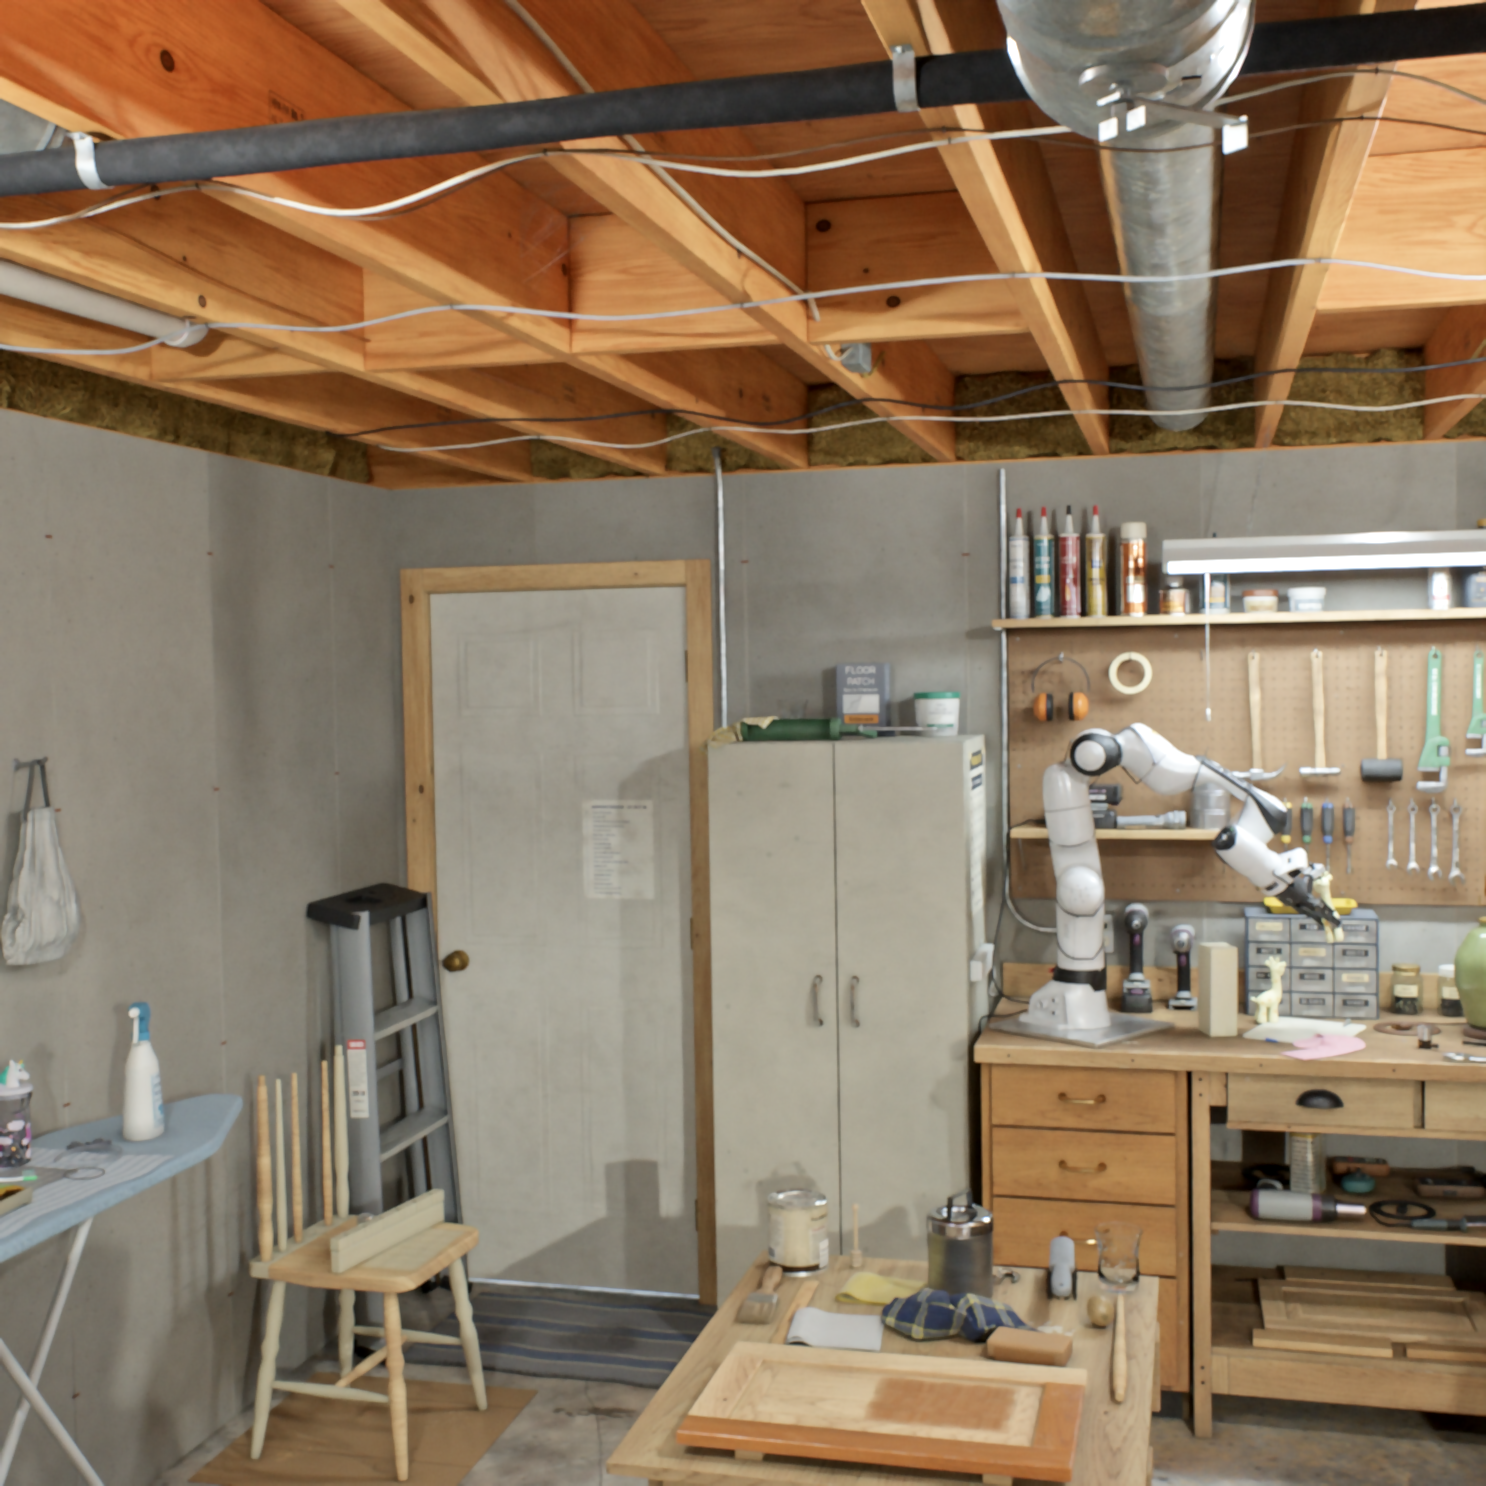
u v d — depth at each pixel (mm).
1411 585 4458
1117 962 4679
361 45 2191
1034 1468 2286
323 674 4751
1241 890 4567
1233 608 4568
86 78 1717
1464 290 2715
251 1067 4377
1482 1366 3927
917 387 4150
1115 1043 4127
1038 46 1059
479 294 2656
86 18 1718
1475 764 4413
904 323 2933
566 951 5081
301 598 4637
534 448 5078
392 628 5160
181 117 1878
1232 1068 3980
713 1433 2397
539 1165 5123
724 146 2463
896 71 1543
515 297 2796
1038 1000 4302
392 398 4218
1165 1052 4025
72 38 1696
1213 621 4399
